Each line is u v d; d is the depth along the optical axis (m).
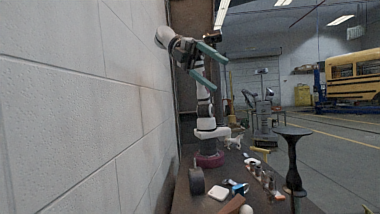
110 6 0.409
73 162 0.250
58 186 0.220
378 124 4.749
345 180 2.066
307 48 11.994
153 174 0.653
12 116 0.172
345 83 6.964
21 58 0.186
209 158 0.742
